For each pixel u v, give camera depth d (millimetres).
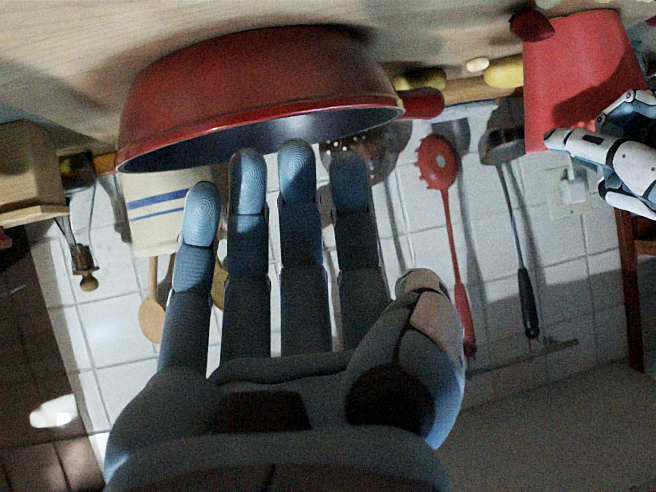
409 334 108
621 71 332
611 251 811
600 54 333
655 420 620
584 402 723
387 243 762
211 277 173
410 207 762
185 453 79
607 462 564
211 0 218
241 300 173
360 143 685
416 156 757
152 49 264
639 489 502
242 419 92
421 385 95
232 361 142
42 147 439
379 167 694
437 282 161
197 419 100
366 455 77
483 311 791
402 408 92
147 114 270
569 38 340
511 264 789
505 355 801
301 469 73
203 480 70
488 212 777
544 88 358
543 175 784
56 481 729
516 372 806
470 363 794
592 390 753
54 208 438
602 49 333
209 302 172
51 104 317
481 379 799
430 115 440
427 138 699
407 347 102
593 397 731
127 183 603
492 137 681
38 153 424
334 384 131
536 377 811
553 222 793
